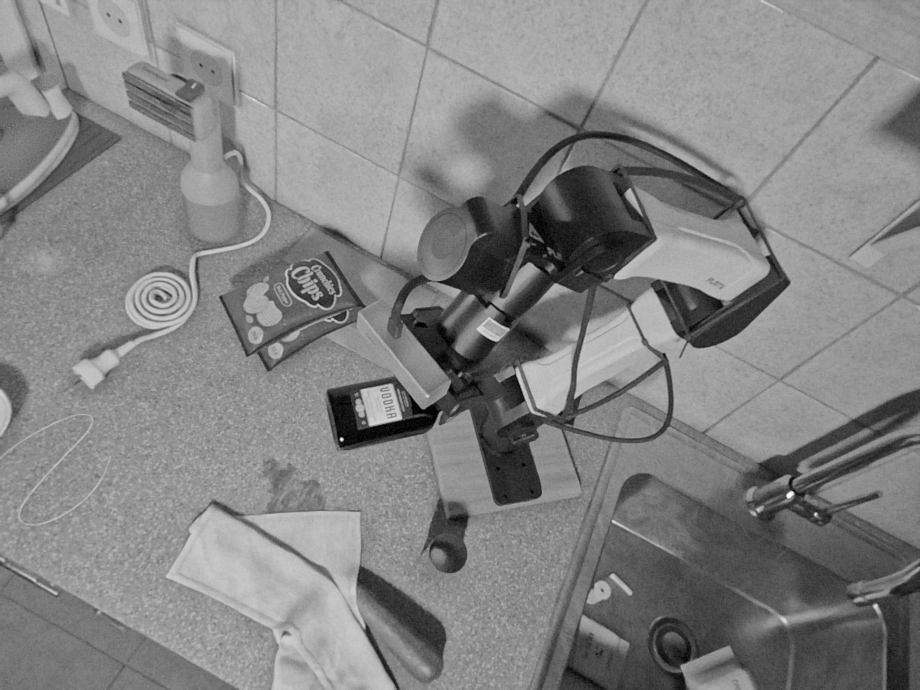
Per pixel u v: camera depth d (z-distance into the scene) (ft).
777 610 3.506
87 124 3.367
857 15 1.746
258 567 2.428
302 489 2.661
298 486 2.664
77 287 2.885
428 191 2.909
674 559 3.532
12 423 2.516
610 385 3.351
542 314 3.195
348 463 2.770
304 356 2.989
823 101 1.937
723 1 1.854
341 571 2.487
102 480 2.488
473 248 1.473
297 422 2.810
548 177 2.566
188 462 2.604
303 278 2.858
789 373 2.797
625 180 1.659
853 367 2.620
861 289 2.344
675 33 1.971
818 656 3.261
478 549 2.716
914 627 3.051
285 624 2.313
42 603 4.708
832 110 1.947
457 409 1.704
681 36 1.970
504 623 2.584
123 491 2.486
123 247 3.052
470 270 1.499
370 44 2.465
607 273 1.606
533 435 2.597
